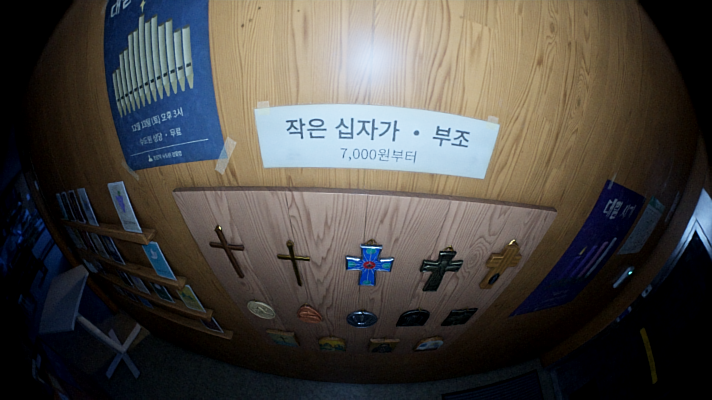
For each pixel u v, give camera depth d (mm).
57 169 244
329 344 697
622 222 334
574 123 217
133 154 275
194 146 279
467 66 204
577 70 158
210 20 158
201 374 1310
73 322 464
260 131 271
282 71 220
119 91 185
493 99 226
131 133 246
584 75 158
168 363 1283
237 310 640
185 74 203
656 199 245
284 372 1314
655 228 332
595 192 292
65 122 162
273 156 297
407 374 1188
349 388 1421
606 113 181
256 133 273
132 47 141
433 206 326
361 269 419
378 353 797
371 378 1266
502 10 141
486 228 351
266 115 257
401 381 1378
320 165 306
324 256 408
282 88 235
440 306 529
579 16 91
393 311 544
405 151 287
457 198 323
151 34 141
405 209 332
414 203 324
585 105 190
